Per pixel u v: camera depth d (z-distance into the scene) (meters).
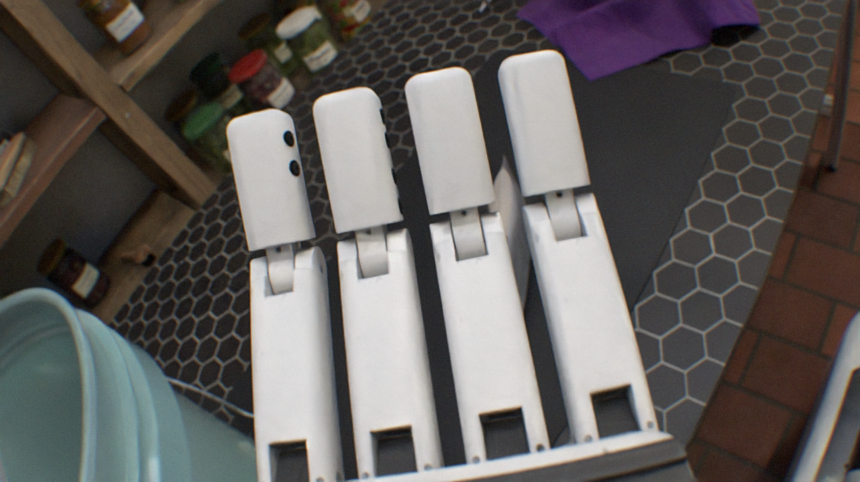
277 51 1.164
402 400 0.102
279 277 0.119
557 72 0.111
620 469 0.076
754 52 0.542
